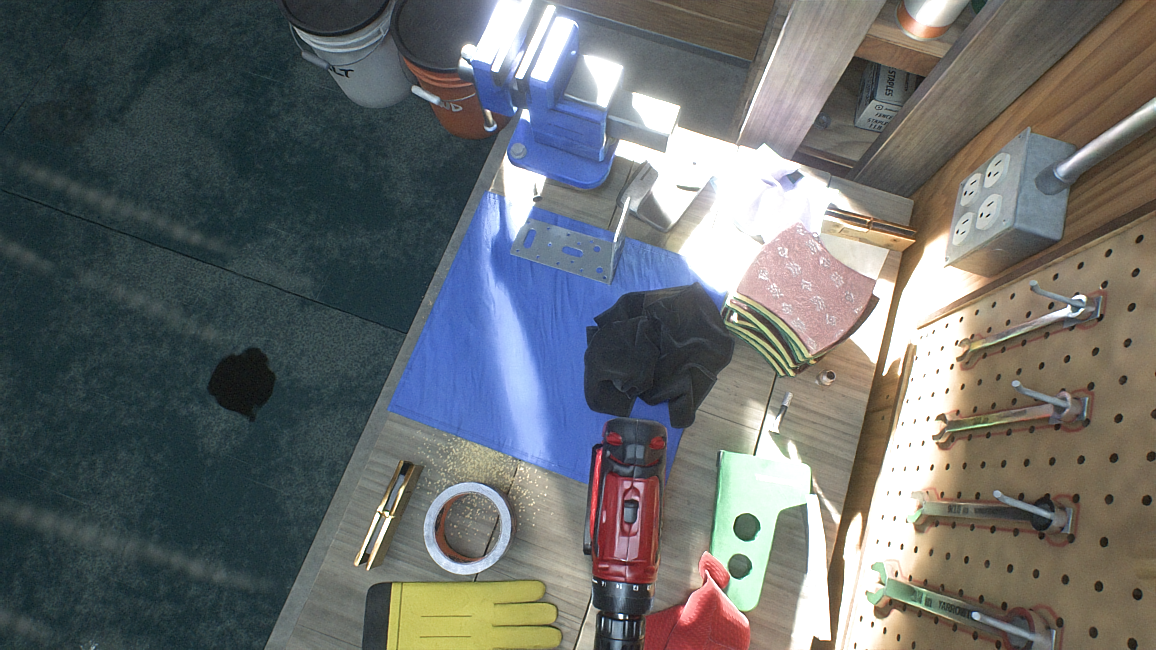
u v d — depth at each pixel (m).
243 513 1.601
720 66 1.984
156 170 1.877
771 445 0.769
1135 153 0.471
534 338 0.805
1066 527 0.379
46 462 1.636
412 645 0.700
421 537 0.738
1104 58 0.553
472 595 0.715
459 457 0.764
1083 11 0.570
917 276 0.800
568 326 0.810
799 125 0.857
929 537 0.525
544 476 0.758
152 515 1.599
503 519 0.697
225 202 1.848
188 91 1.955
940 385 0.594
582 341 0.804
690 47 1.975
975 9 0.702
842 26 0.678
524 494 0.751
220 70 1.977
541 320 0.812
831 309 0.659
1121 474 0.354
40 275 1.783
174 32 2.018
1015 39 0.620
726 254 0.840
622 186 0.869
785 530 0.741
